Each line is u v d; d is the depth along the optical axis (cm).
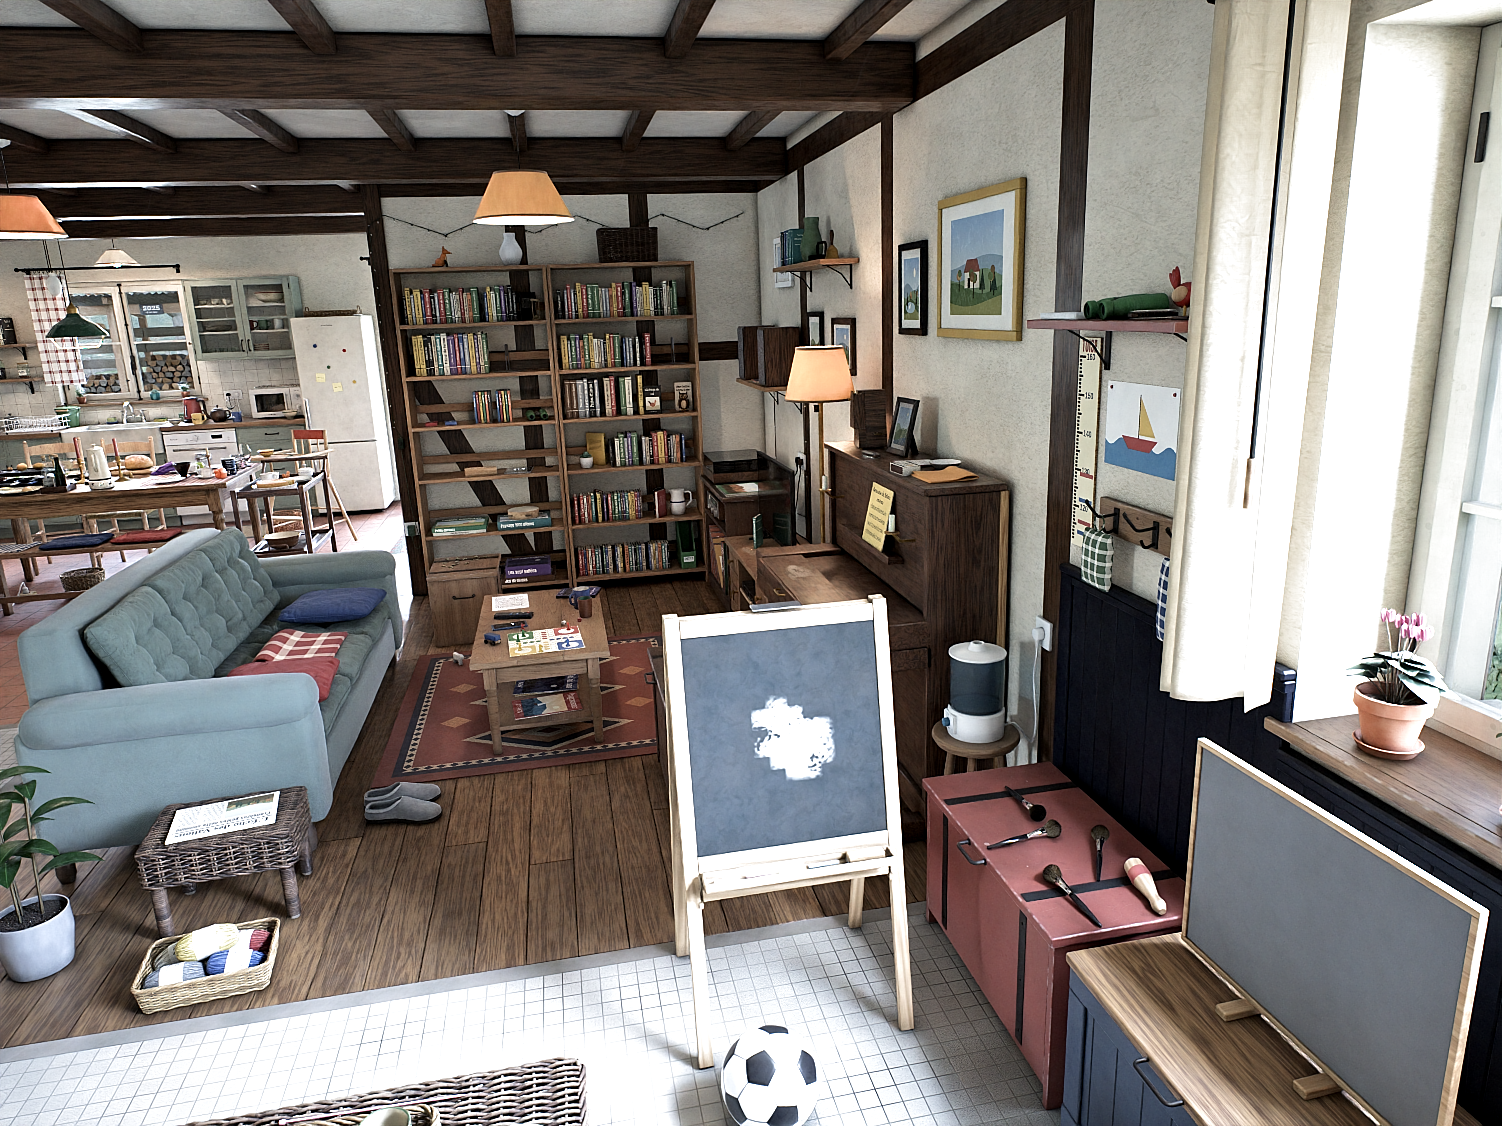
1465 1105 158.9
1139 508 236.8
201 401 886.3
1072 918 211.2
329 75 314.7
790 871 229.4
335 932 289.4
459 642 539.3
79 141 472.2
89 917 300.9
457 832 343.3
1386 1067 151.4
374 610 467.5
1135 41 224.7
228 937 268.9
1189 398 182.6
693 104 346.8
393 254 588.3
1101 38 237.8
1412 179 171.0
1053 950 207.0
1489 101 166.7
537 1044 242.2
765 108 358.3
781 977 263.3
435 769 390.5
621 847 330.0
